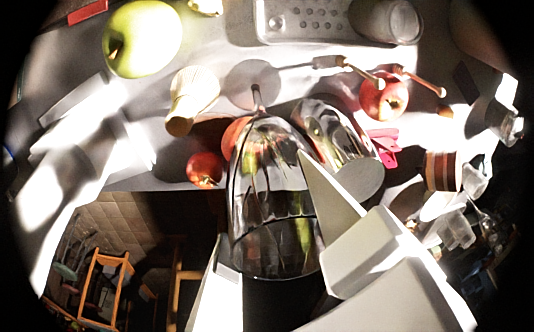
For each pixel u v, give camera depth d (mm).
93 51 236
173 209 1754
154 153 350
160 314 3139
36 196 157
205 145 353
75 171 227
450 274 934
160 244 2020
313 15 250
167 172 374
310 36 266
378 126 367
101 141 269
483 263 820
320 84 315
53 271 1564
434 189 378
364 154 223
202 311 82
